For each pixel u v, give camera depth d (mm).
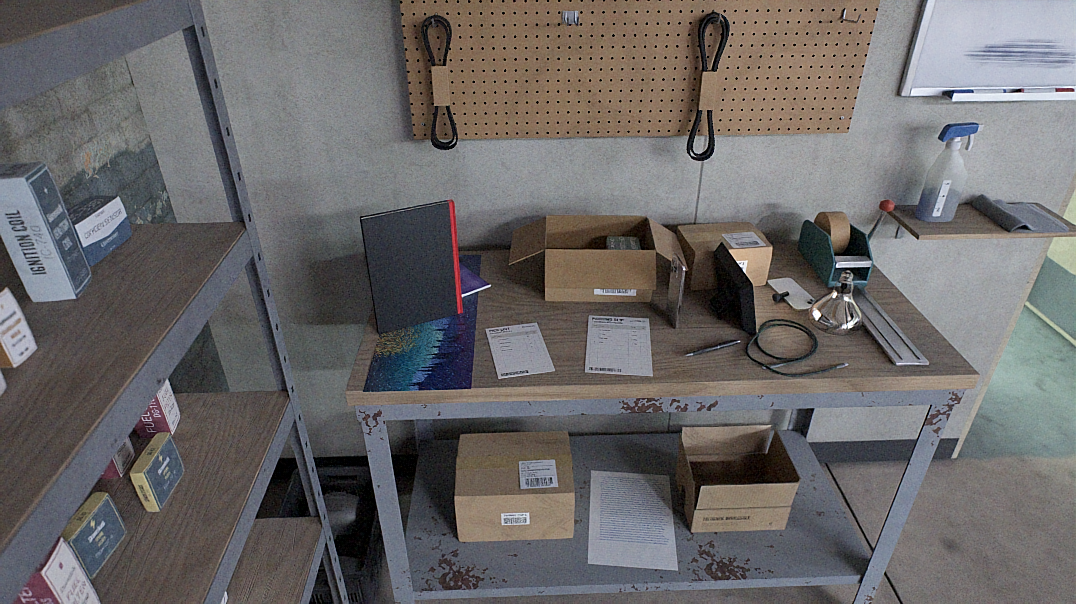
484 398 1370
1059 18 1626
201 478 1179
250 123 1697
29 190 876
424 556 1817
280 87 1654
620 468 2088
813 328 1533
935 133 1779
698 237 1681
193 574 1015
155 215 1726
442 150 1753
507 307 1613
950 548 2095
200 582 1003
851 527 1894
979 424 2572
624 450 2154
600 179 1812
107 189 1525
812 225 1752
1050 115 1766
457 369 1407
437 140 1646
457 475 1825
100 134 1510
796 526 1898
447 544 1850
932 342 1485
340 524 2064
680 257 1618
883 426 2328
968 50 1657
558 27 1554
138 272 1030
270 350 1334
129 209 1609
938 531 2149
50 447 710
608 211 1862
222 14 1562
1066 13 1620
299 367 2101
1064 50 1666
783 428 2315
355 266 1922
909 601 1941
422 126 1663
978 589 1973
